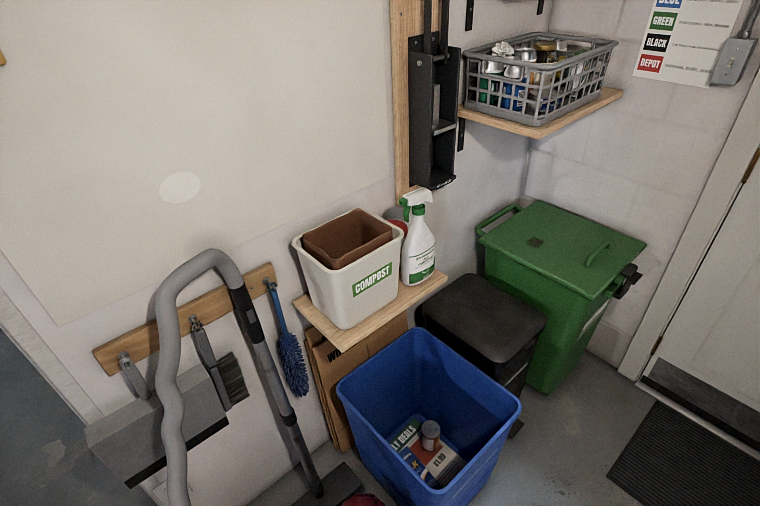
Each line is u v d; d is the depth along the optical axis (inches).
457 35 42.31
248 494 52.58
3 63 20.78
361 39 34.89
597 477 53.87
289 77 32.07
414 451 57.65
